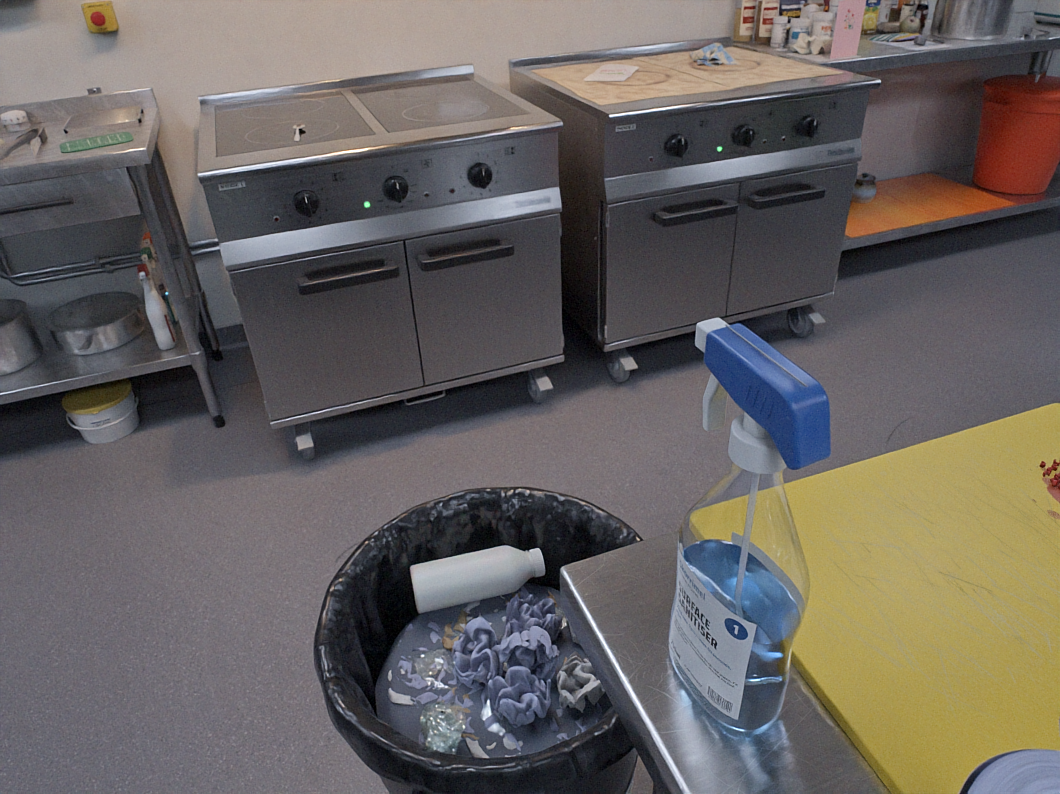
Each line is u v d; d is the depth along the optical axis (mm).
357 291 1966
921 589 569
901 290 2988
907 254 3280
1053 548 597
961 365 2501
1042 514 630
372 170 1834
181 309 2147
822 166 2292
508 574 1107
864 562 595
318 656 907
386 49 2497
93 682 1591
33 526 2023
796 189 2306
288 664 1614
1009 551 597
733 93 2094
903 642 530
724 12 2851
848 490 668
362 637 1056
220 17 2280
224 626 1708
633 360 2404
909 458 701
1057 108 3008
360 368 2085
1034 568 580
